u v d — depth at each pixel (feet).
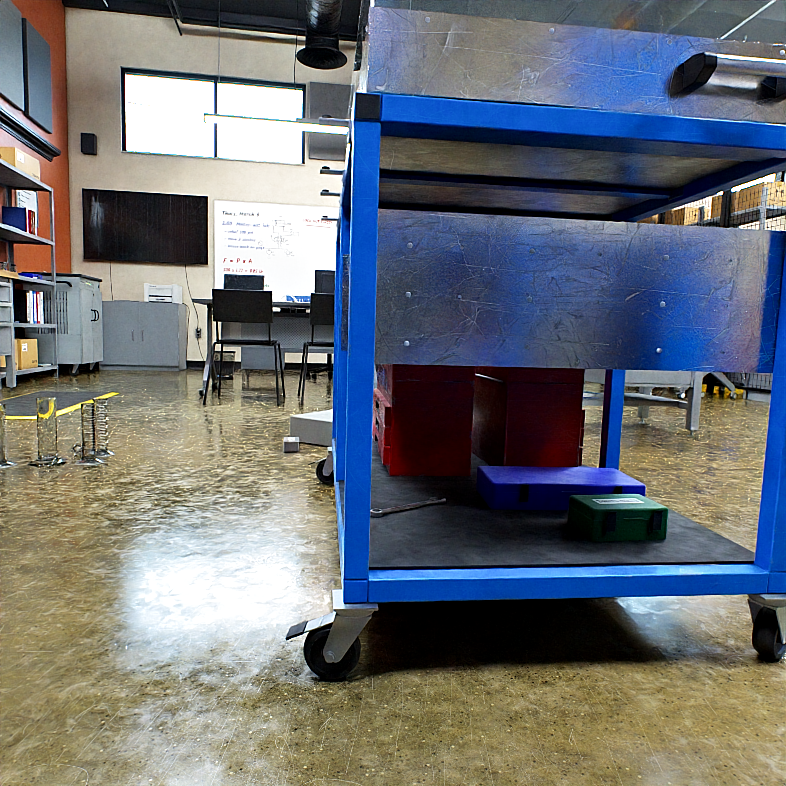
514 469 4.622
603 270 3.081
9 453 8.063
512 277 3.032
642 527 3.643
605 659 3.347
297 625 3.130
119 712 2.763
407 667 3.209
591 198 4.511
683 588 3.193
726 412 15.226
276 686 3.002
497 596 3.079
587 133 2.869
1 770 2.382
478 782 2.399
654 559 3.339
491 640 3.519
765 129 2.966
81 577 4.214
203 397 15.048
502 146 3.331
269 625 3.617
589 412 14.383
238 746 2.563
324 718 2.766
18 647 3.285
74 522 5.367
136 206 23.806
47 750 2.502
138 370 23.150
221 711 2.794
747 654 3.444
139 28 23.391
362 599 2.999
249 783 2.357
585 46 2.836
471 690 3.019
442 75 2.778
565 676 3.168
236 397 15.261
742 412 15.331
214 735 2.628
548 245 3.034
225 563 4.544
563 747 2.618
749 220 20.897
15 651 3.245
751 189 19.219
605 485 4.231
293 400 14.991
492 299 3.032
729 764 2.542
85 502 5.974
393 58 2.745
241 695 2.920
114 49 23.335
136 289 24.432
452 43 2.767
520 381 5.149
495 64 2.799
